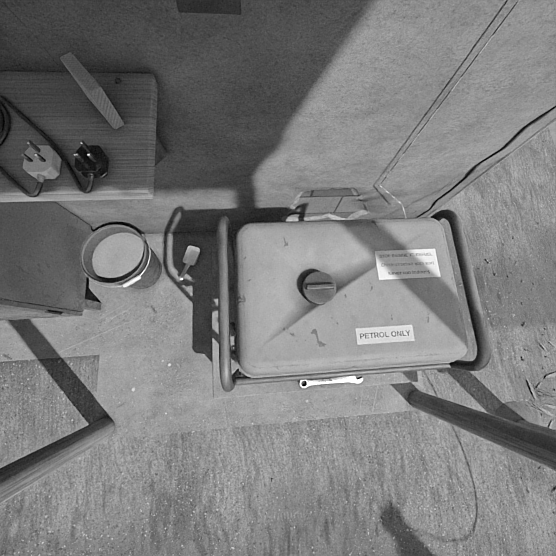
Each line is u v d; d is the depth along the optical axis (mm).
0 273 771
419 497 1168
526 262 1463
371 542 1117
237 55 537
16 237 828
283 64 559
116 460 1116
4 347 1180
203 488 1116
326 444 1188
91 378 1178
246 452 1158
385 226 601
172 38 497
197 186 969
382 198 1146
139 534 1065
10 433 1110
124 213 1128
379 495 1158
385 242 592
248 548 1081
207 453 1145
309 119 705
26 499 1066
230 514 1102
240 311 544
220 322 526
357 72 587
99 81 536
